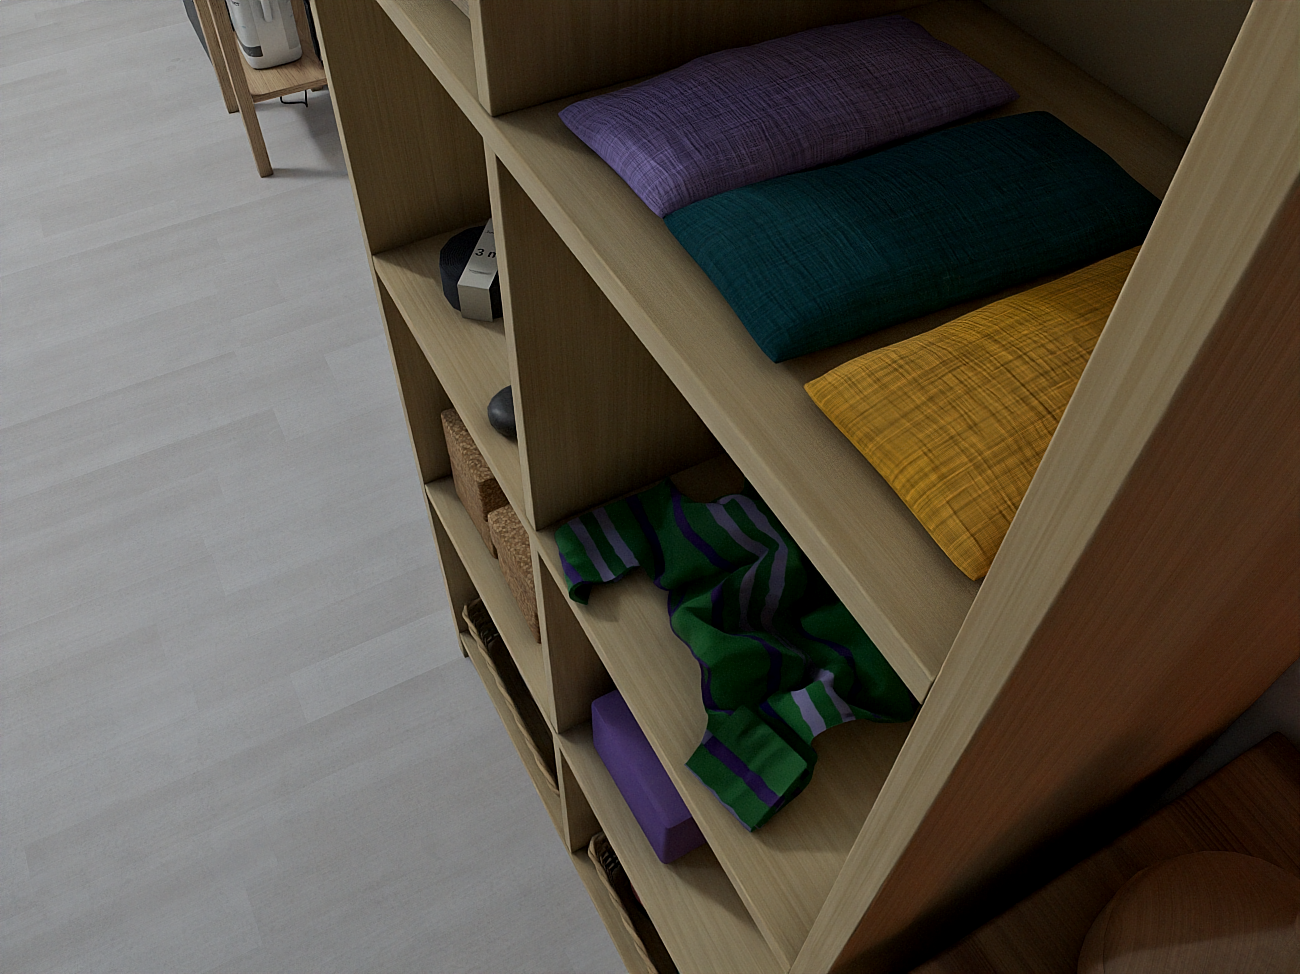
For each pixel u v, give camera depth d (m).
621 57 0.551
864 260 0.435
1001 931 0.562
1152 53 0.541
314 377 2.043
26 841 1.452
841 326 0.424
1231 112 0.171
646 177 0.482
